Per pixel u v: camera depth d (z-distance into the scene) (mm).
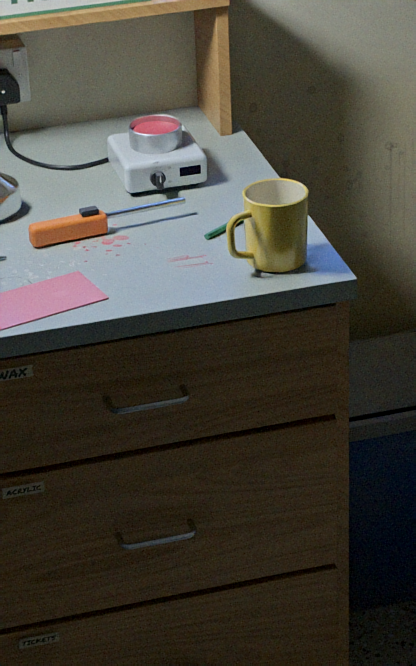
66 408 2256
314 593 2502
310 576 2486
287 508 2421
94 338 2211
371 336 3066
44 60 2680
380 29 2801
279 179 2306
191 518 2387
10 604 2375
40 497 2308
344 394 2380
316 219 2930
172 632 2469
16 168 2601
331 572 2493
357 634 2922
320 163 2884
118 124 2726
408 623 2941
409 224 2981
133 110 2756
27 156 2636
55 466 2304
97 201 2494
